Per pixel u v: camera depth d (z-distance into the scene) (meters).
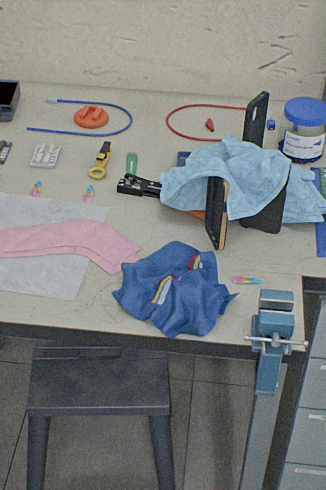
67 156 1.573
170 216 1.437
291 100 1.561
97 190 1.490
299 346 1.205
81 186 1.499
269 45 1.683
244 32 1.669
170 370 2.299
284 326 1.135
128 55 1.733
